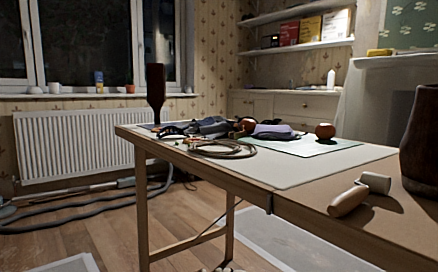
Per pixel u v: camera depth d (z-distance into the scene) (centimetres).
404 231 33.1
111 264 139.8
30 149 209.1
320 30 239.7
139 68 278.7
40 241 159.2
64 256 145.7
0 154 206.6
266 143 81.5
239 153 70.1
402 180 47.2
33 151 210.6
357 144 82.0
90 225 178.1
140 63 278.5
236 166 58.8
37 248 152.4
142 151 105.7
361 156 68.9
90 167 237.6
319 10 253.9
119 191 235.5
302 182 49.5
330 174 54.3
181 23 297.1
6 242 157.8
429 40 164.1
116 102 251.7
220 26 306.5
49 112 212.6
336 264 141.9
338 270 137.1
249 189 49.6
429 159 41.1
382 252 31.8
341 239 35.8
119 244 157.4
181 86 309.8
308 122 239.0
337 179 51.5
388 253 31.3
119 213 195.3
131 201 208.5
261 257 147.3
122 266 138.4
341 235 35.8
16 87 220.3
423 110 42.7
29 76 225.2
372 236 32.6
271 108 272.0
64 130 220.8
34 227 170.1
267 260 144.8
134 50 271.6
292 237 166.5
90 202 208.8
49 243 157.4
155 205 209.1
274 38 284.7
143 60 279.8
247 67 339.9
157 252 117.4
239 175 53.0
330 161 63.9
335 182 49.8
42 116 210.2
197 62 296.2
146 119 261.1
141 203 108.9
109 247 154.3
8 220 177.1
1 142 205.8
